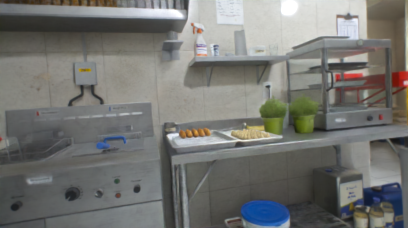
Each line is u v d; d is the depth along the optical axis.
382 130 1.273
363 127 1.418
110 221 0.826
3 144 1.371
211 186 1.688
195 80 1.632
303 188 1.876
